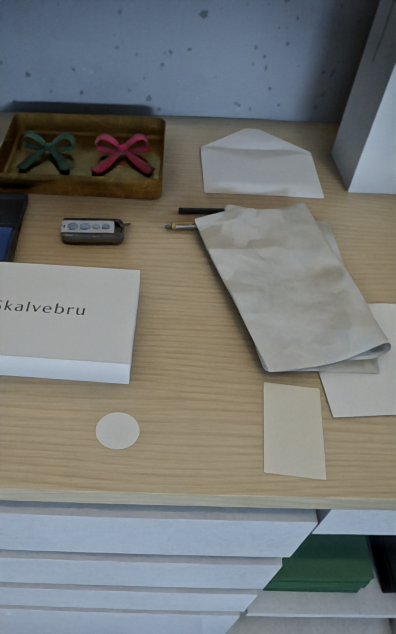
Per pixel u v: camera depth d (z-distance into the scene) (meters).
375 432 0.466
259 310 0.525
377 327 0.498
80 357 0.468
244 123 0.770
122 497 0.436
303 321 0.520
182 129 0.755
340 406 0.479
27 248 0.597
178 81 0.738
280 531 0.495
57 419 0.467
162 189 0.668
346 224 0.636
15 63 0.721
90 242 0.598
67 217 0.631
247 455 0.450
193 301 0.554
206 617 0.829
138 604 0.761
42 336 0.482
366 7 0.650
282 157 0.704
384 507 0.443
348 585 0.803
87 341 0.479
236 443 0.457
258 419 0.471
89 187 0.642
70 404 0.476
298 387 0.492
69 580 0.659
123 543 0.534
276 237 0.596
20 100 0.765
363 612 0.821
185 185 0.674
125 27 0.681
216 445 0.455
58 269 0.533
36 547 0.552
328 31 0.676
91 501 0.444
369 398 0.484
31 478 0.434
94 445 0.453
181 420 0.469
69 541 0.533
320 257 0.570
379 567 0.849
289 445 0.456
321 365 0.502
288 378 0.498
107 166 0.686
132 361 0.506
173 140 0.737
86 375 0.484
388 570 0.818
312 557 0.799
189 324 0.535
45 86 0.748
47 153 0.709
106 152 0.713
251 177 0.675
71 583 0.671
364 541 0.814
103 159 0.703
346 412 0.475
